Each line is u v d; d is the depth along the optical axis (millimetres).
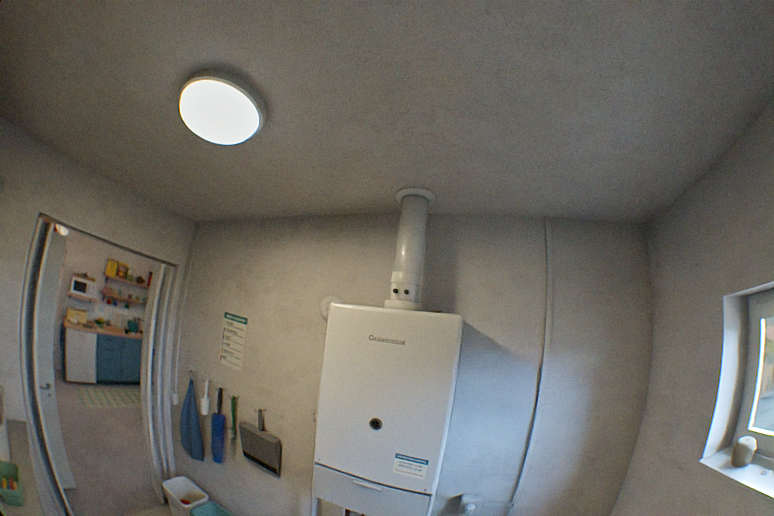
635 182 565
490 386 830
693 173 404
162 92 432
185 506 753
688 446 276
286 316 1151
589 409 681
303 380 1040
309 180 915
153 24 234
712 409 245
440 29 326
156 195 1129
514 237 953
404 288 822
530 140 555
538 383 779
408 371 658
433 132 602
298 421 991
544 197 797
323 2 285
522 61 351
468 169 734
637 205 673
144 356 1282
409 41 360
